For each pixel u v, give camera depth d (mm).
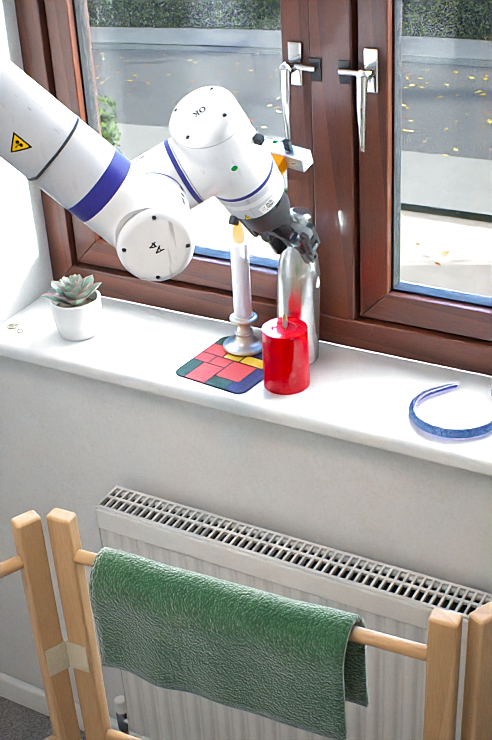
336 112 1762
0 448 2233
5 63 1355
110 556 1234
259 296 2024
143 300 2133
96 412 2051
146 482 2072
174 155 1560
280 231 1737
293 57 1759
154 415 1983
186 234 1439
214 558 1927
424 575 1809
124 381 1924
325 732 1178
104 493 2143
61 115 1384
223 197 1623
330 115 1770
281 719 1199
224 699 1224
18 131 1360
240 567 1906
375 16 1671
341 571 1830
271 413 1799
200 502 2027
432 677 1102
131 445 2046
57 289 2021
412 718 1877
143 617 1218
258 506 1962
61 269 2198
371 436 1725
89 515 2194
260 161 1590
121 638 1259
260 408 1808
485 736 1146
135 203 1426
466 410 1762
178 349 1982
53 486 2207
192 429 1954
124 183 1419
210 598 1179
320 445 1833
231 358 1941
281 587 1882
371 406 1788
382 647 1115
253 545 1912
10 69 1356
